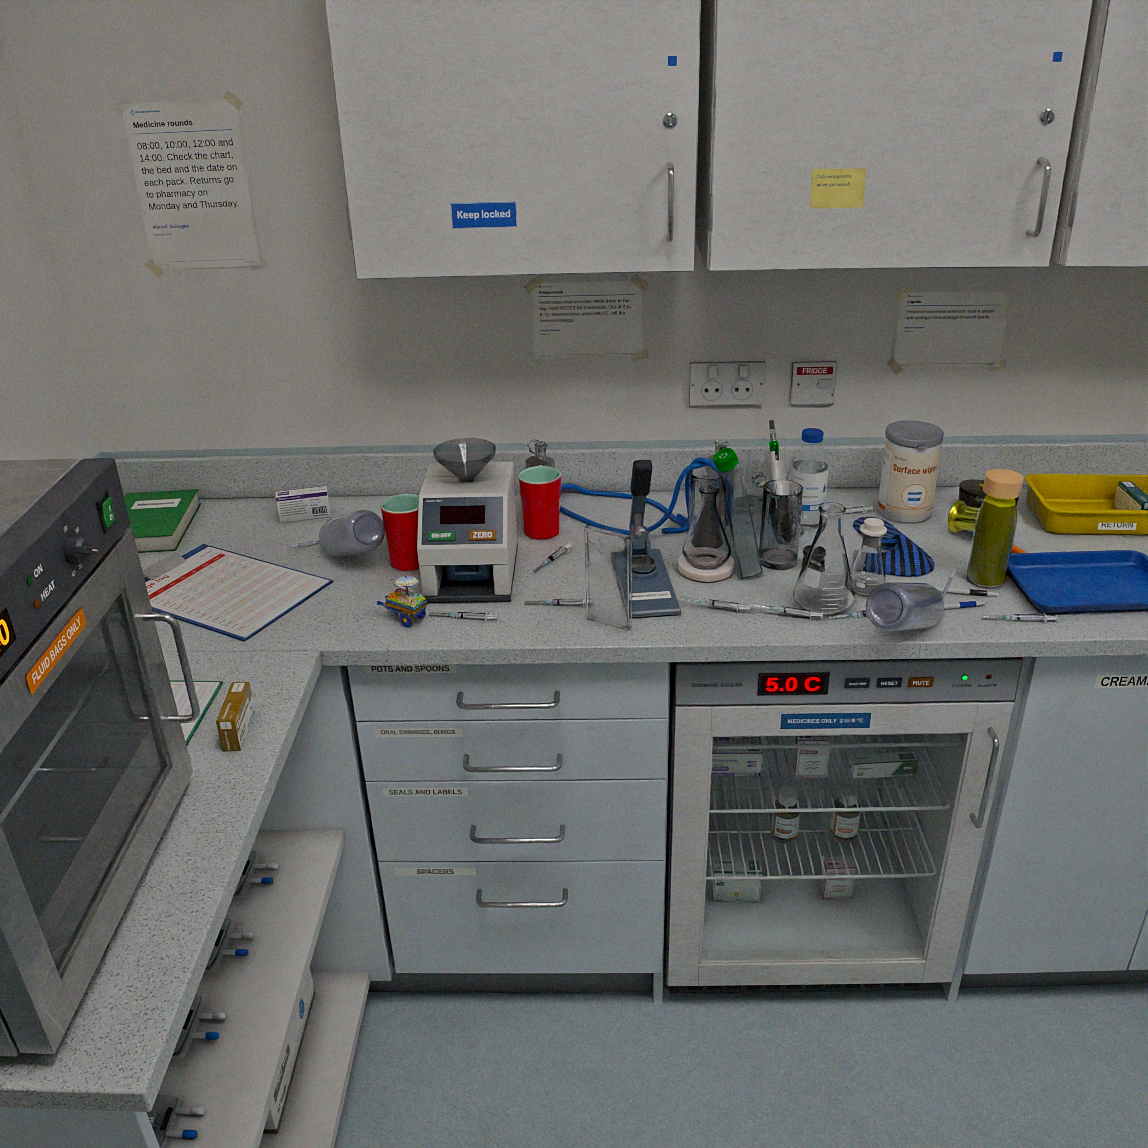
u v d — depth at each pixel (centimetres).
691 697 177.5
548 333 207.3
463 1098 199.5
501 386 212.9
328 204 196.4
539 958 208.1
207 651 171.5
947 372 209.5
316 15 180.9
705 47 171.3
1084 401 211.7
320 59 184.4
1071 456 214.5
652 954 206.9
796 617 175.6
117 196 196.1
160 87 186.9
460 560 178.4
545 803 188.9
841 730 180.3
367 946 207.1
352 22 157.3
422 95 162.2
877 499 214.0
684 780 186.0
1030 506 207.7
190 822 135.9
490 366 210.9
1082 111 163.4
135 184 195.1
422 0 155.7
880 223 170.0
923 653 168.9
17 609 98.9
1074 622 171.7
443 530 178.1
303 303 205.5
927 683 175.0
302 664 167.3
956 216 169.2
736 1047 207.6
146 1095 102.4
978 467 216.1
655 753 183.1
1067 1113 192.1
